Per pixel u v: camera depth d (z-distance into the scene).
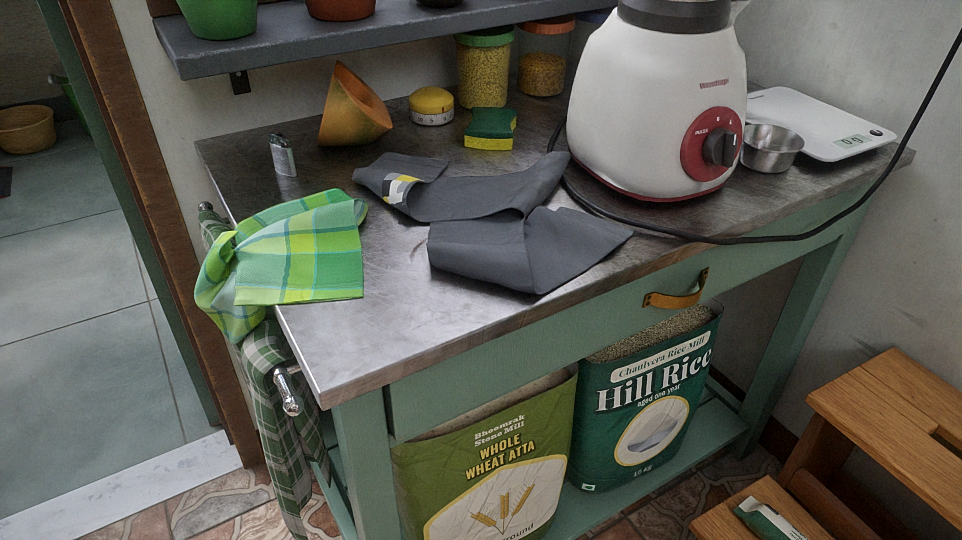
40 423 1.420
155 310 1.726
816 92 1.039
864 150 0.882
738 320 1.349
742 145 0.855
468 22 0.852
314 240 0.690
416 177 0.817
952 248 0.931
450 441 0.829
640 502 1.289
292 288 0.639
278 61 0.747
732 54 0.728
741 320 1.342
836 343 1.155
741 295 1.320
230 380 1.180
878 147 0.924
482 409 0.887
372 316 0.615
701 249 0.742
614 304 0.729
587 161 0.820
